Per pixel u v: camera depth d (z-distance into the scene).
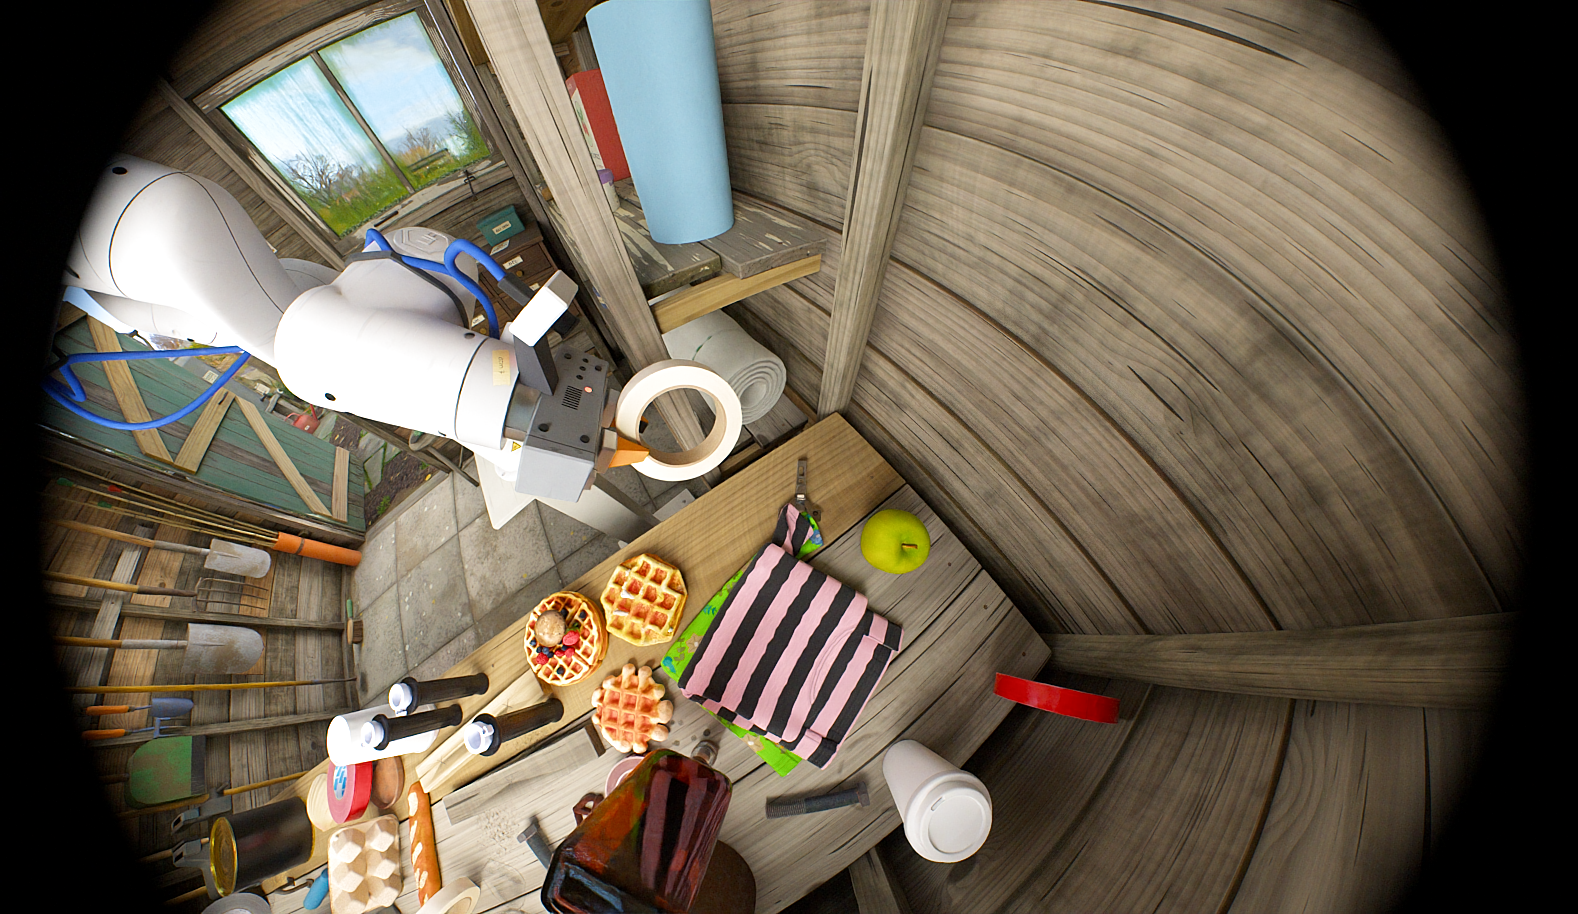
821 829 0.267
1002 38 0.093
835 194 0.296
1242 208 0.064
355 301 0.079
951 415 0.368
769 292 0.553
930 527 0.438
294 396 1.974
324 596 0.915
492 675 0.330
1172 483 0.173
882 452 0.567
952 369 0.330
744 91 0.267
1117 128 0.089
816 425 0.517
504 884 0.198
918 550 0.340
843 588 0.374
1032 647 0.355
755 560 0.378
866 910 0.178
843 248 0.294
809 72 0.199
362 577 1.120
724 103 0.301
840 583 0.379
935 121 0.167
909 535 0.340
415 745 0.240
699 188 0.246
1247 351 0.093
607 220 0.169
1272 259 0.064
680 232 0.284
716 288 0.286
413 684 0.218
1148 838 0.108
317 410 1.820
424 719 0.242
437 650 1.007
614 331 0.799
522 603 1.141
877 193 0.218
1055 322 0.203
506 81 0.074
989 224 0.195
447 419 0.124
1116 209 0.117
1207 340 0.112
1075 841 0.150
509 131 0.466
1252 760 0.086
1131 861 0.103
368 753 0.180
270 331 0.073
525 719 0.256
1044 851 0.158
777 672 0.338
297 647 0.671
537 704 0.293
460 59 0.364
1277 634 0.110
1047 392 0.241
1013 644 0.359
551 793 0.268
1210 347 0.112
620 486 1.402
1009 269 0.208
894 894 0.184
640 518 0.818
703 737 0.317
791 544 0.402
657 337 0.280
